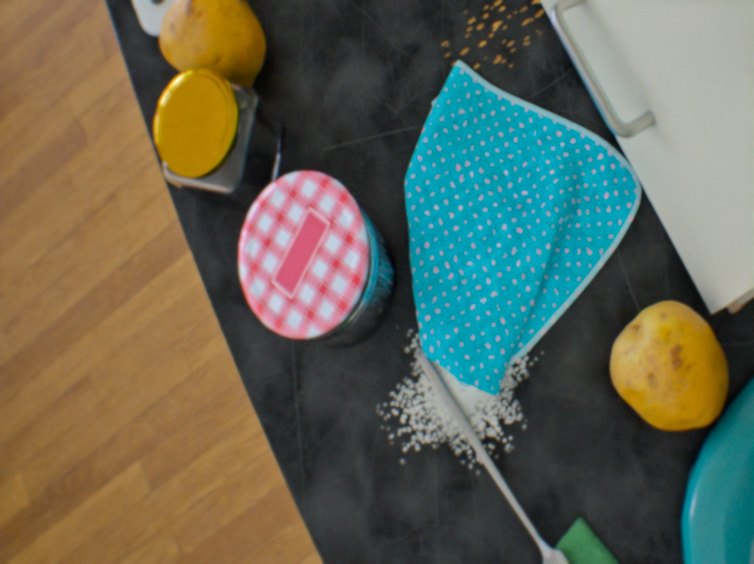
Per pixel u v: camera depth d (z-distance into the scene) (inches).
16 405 54.59
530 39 23.38
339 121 22.79
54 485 53.36
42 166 58.85
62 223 57.84
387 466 20.74
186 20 20.51
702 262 20.07
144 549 52.61
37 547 52.24
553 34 23.42
